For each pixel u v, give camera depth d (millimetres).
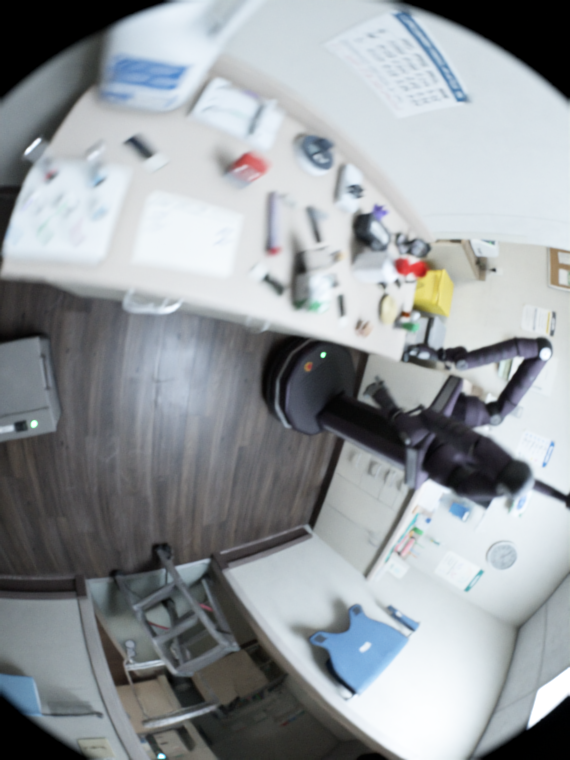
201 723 1332
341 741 1189
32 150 68
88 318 838
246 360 1401
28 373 613
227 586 1488
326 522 2147
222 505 1612
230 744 1062
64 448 898
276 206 340
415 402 1597
